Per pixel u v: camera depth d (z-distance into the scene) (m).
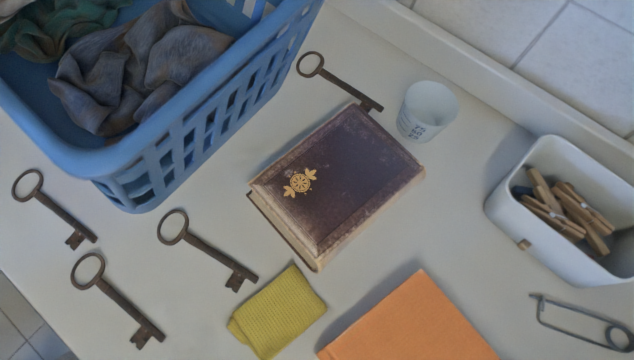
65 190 0.650
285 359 0.551
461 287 0.581
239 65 0.433
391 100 0.701
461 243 0.605
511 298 0.574
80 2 0.723
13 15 0.652
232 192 0.643
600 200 0.592
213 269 0.599
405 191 0.606
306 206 0.590
